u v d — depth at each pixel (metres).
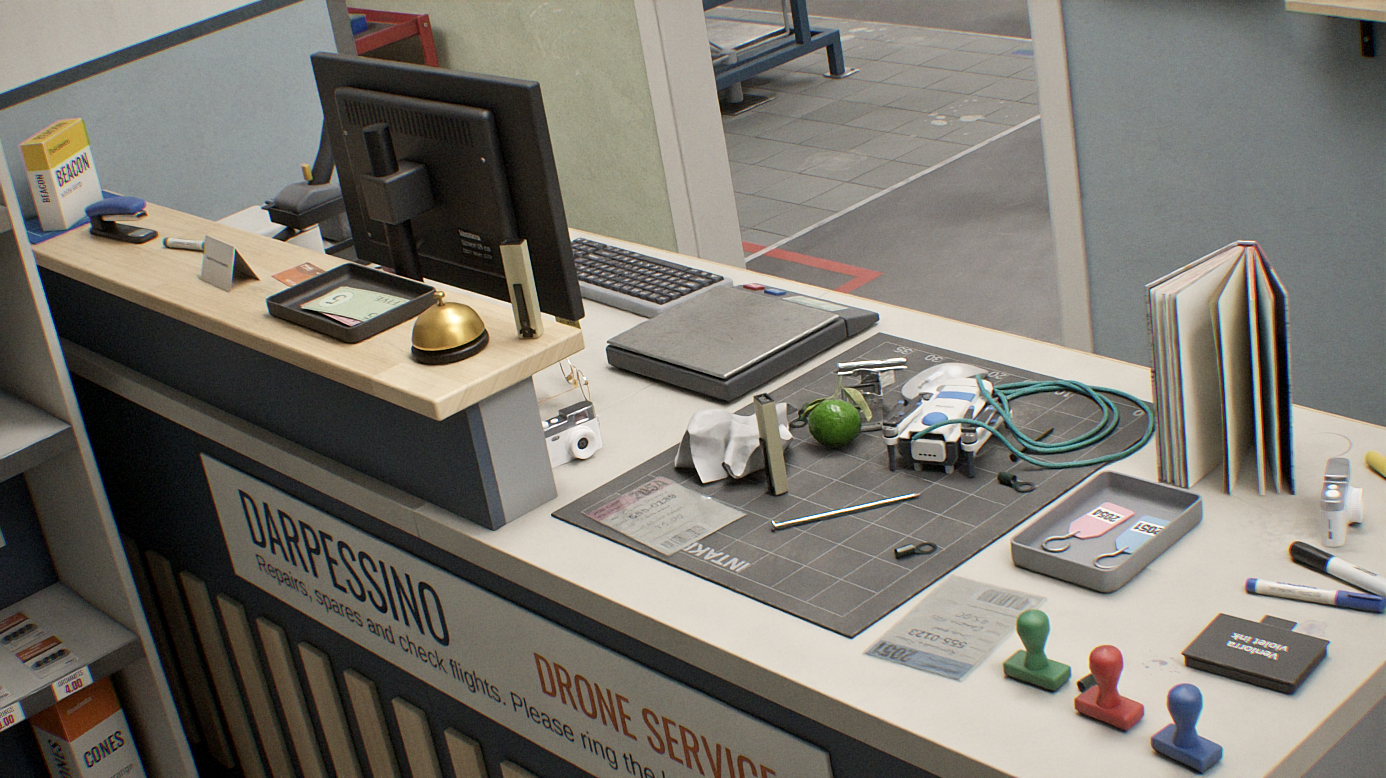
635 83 4.570
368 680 2.622
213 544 2.874
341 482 2.368
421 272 2.493
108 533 2.845
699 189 4.583
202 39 3.131
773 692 1.835
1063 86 3.587
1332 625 1.722
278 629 2.790
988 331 2.434
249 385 2.518
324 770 2.889
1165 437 1.987
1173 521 1.885
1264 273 1.916
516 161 2.331
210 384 2.616
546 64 4.805
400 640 2.484
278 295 2.382
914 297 4.955
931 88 6.572
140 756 3.187
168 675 3.256
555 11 4.691
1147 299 1.930
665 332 2.498
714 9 8.093
